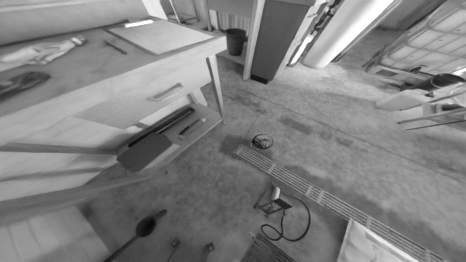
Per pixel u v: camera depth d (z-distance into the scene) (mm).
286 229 688
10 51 229
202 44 275
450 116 971
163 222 688
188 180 821
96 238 604
